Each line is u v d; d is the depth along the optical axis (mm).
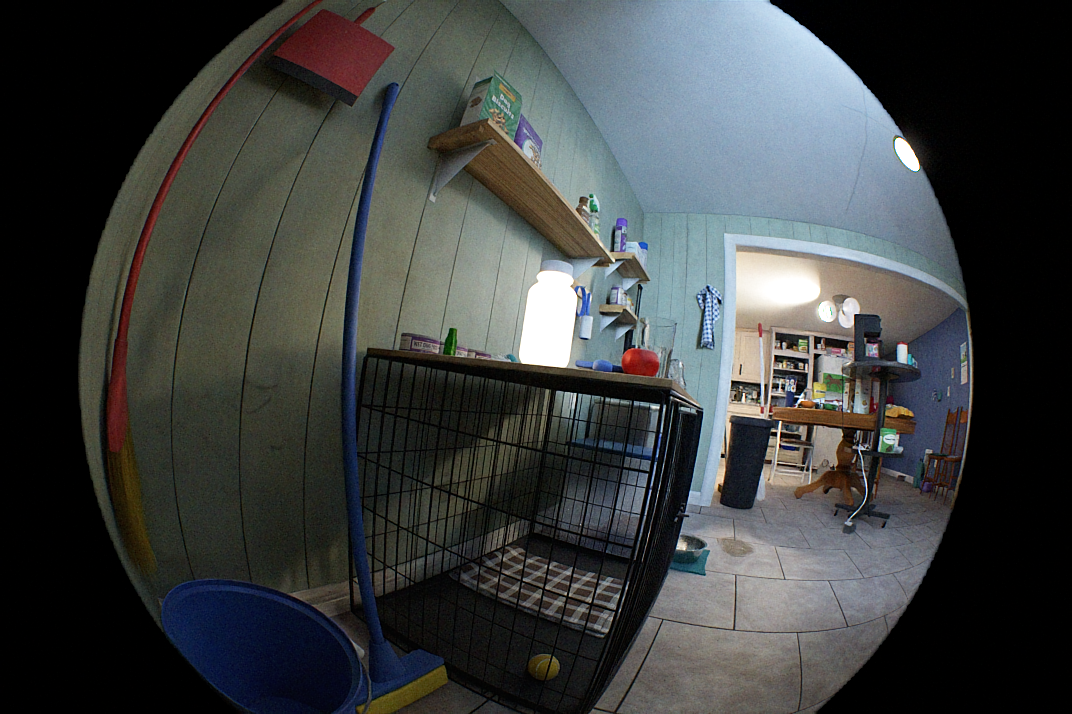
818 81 724
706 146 1690
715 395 2349
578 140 1579
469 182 985
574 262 1563
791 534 1595
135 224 185
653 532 527
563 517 1557
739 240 2325
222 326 479
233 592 331
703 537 1635
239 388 522
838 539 1383
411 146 777
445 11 698
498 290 1176
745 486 2206
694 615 885
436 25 698
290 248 577
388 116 636
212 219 416
